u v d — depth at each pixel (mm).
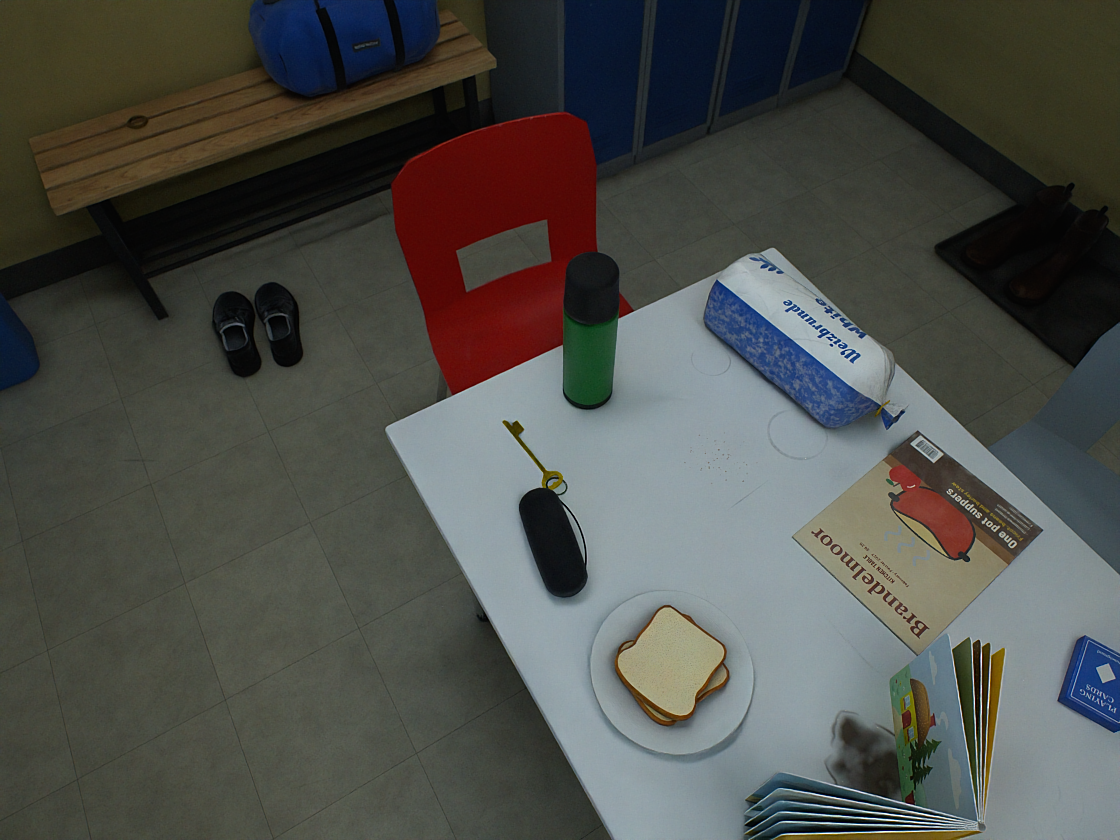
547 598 1031
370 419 2069
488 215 1547
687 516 1097
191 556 1854
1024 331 2228
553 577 1010
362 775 1587
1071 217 2393
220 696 1675
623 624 998
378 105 2121
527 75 2358
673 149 2680
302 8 1923
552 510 1058
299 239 2447
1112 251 2328
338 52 1991
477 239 1570
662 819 886
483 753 1609
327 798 1563
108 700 1671
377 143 2580
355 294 2317
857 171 2616
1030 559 1059
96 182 1920
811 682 969
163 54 2053
